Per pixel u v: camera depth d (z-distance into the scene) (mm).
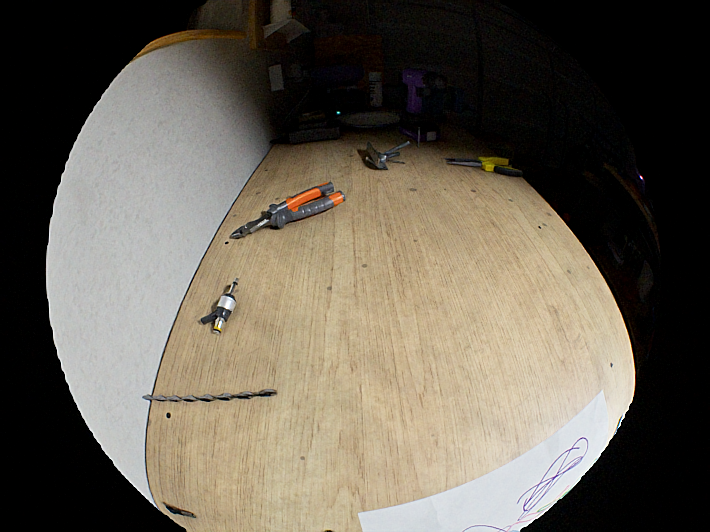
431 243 374
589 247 1363
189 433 194
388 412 216
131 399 190
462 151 649
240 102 521
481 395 216
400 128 752
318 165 599
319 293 321
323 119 754
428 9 1600
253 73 567
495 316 278
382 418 212
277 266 359
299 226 422
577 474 99
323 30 1423
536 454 156
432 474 169
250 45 490
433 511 141
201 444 187
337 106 963
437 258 351
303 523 138
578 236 1786
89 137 108
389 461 183
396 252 364
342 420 213
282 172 589
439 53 2057
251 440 197
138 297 243
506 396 210
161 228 295
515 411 196
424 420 207
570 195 2342
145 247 261
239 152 552
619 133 1885
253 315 302
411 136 715
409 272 336
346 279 334
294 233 410
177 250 336
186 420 204
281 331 284
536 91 2156
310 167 594
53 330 65
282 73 699
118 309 204
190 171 359
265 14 465
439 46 1988
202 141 384
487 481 152
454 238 380
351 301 309
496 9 1259
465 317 282
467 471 164
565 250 349
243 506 144
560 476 118
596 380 188
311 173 568
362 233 398
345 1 1610
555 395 196
